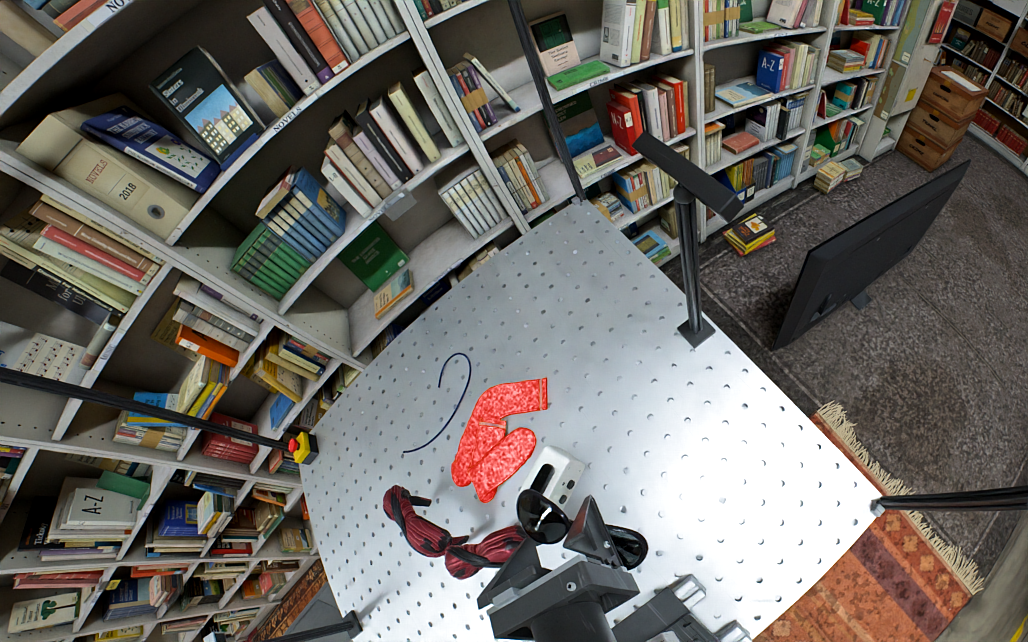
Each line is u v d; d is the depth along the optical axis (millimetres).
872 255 1278
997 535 1221
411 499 492
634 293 750
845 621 1117
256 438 406
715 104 1245
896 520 1284
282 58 192
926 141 2088
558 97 751
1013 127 2405
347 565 454
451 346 701
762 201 1985
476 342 699
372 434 595
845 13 1088
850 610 1136
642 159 1276
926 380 1549
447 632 437
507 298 747
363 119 423
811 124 1626
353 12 247
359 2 241
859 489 587
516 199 938
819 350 1607
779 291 1738
